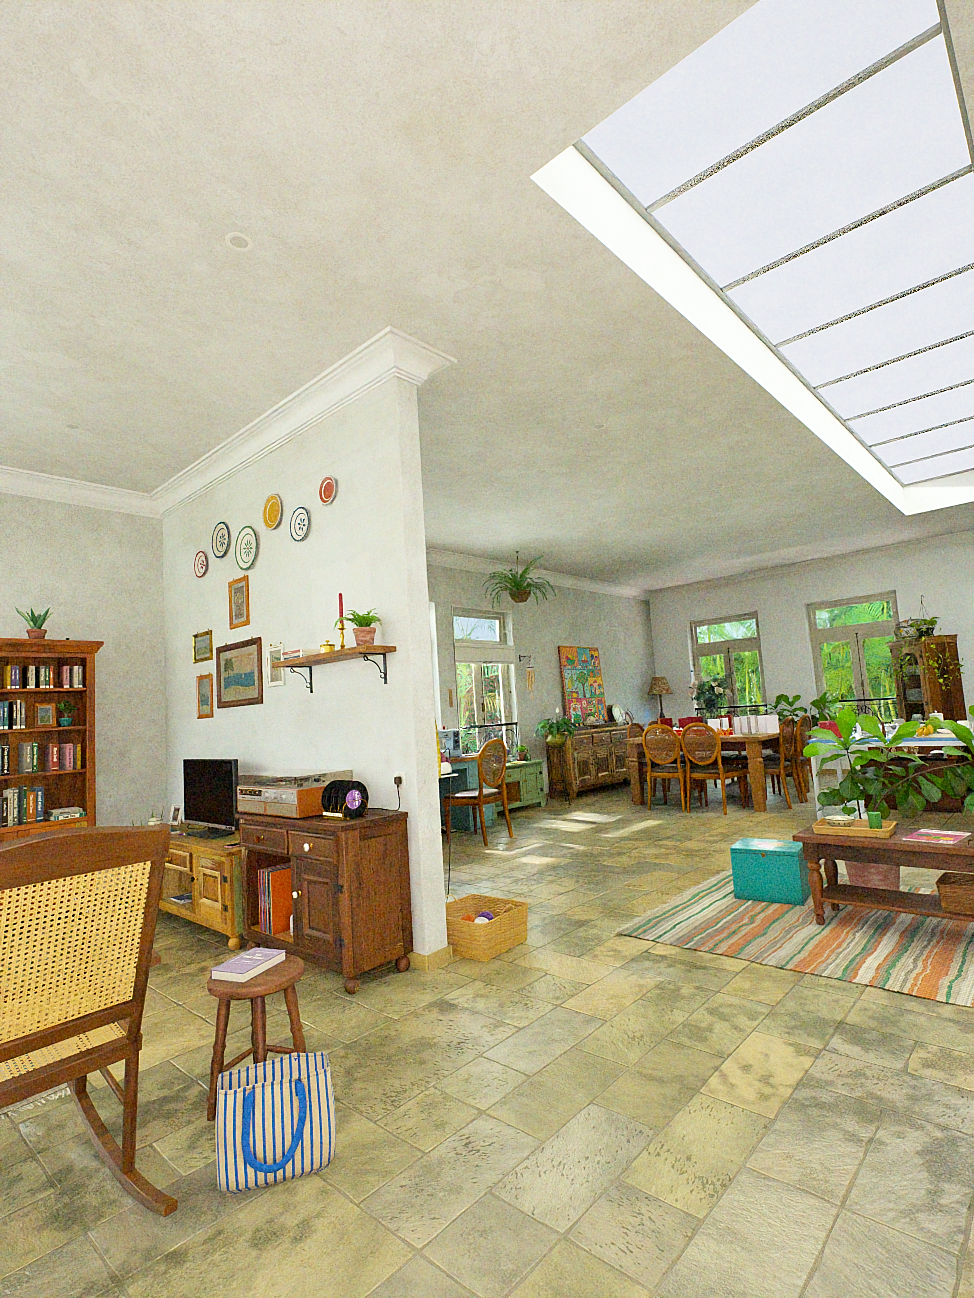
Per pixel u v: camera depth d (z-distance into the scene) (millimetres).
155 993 3055
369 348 3347
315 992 2949
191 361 3395
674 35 1889
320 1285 1411
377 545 3467
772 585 10107
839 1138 1768
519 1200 1619
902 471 6936
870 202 3061
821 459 5429
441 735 6811
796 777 7185
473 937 3207
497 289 2975
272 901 3385
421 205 2458
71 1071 1634
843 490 6314
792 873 3733
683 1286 1352
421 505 3437
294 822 3165
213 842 3907
